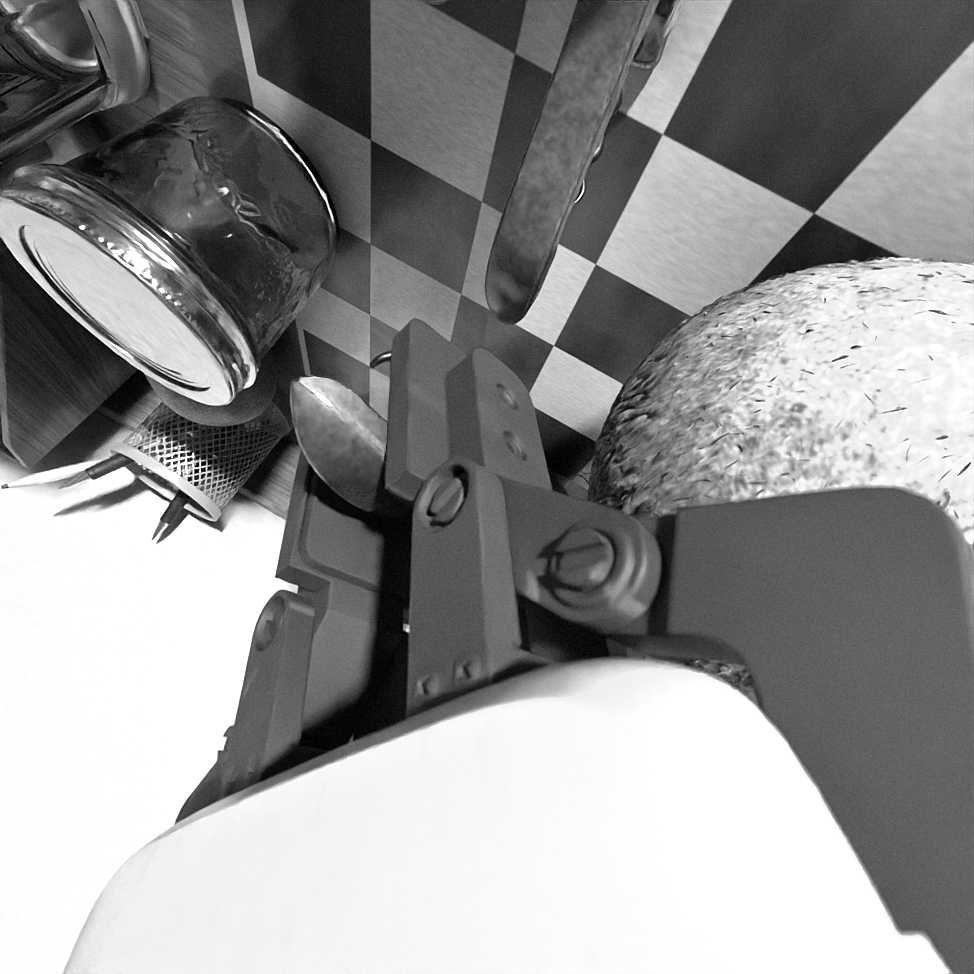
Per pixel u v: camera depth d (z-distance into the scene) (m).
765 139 0.128
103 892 0.073
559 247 0.179
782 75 0.118
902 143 0.118
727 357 0.104
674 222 0.154
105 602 0.407
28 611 0.396
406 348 0.090
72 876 0.344
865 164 0.124
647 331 0.189
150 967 0.052
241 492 0.447
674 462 0.103
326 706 0.090
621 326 0.193
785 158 0.130
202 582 0.425
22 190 0.152
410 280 0.227
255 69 0.181
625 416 0.123
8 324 0.323
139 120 0.229
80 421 0.418
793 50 0.115
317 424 0.075
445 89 0.155
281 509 0.439
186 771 0.375
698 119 0.131
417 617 0.060
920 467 0.080
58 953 0.331
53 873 0.344
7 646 0.385
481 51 0.142
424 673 0.054
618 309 0.187
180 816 0.098
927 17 0.104
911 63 0.109
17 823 0.350
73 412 0.406
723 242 0.152
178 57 0.193
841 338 0.092
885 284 0.098
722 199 0.143
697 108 0.130
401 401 0.082
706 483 0.097
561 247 0.178
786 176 0.132
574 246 0.176
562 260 0.182
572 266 0.182
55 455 0.442
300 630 0.085
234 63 0.183
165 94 0.210
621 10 0.090
